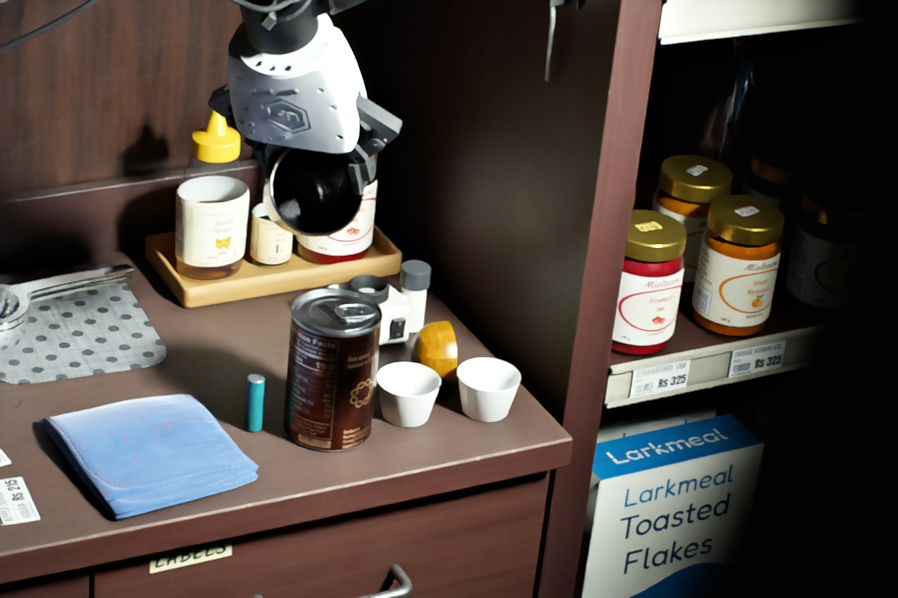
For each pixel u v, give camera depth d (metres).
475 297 2.112
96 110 2.084
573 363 1.969
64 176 2.102
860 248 2.088
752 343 2.057
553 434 1.940
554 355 1.993
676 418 2.207
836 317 2.129
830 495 2.240
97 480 1.791
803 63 2.452
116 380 1.946
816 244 2.086
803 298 2.116
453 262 2.142
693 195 2.085
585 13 1.855
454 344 1.960
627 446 2.131
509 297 2.052
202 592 1.860
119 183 2.117
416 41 2.140
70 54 2.042
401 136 2.200
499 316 2.075
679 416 2.208
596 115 1.866
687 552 2.180
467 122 2.072
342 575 1.925
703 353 2.034
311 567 1.904
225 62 2.125
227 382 1.962
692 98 2.401
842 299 2.110
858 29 2.466
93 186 2.106
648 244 1.970
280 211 1.905
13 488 1.787
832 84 2.351
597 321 1.959
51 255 2.115
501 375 1.970
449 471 1.889
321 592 1.923
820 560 2.282
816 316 2.127
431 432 1.924
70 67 2.049
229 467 1.829
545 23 1.917
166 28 2.077
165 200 2.147
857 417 2.217
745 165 2.310
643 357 2.029
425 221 2.182
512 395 1.940
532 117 1.963
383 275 2.151
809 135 2.491
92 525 1.757
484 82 2.031
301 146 1.784
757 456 2.163
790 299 2.135
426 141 2.153
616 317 2.009
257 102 1.753
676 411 2.203
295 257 2.160
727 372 2.067
